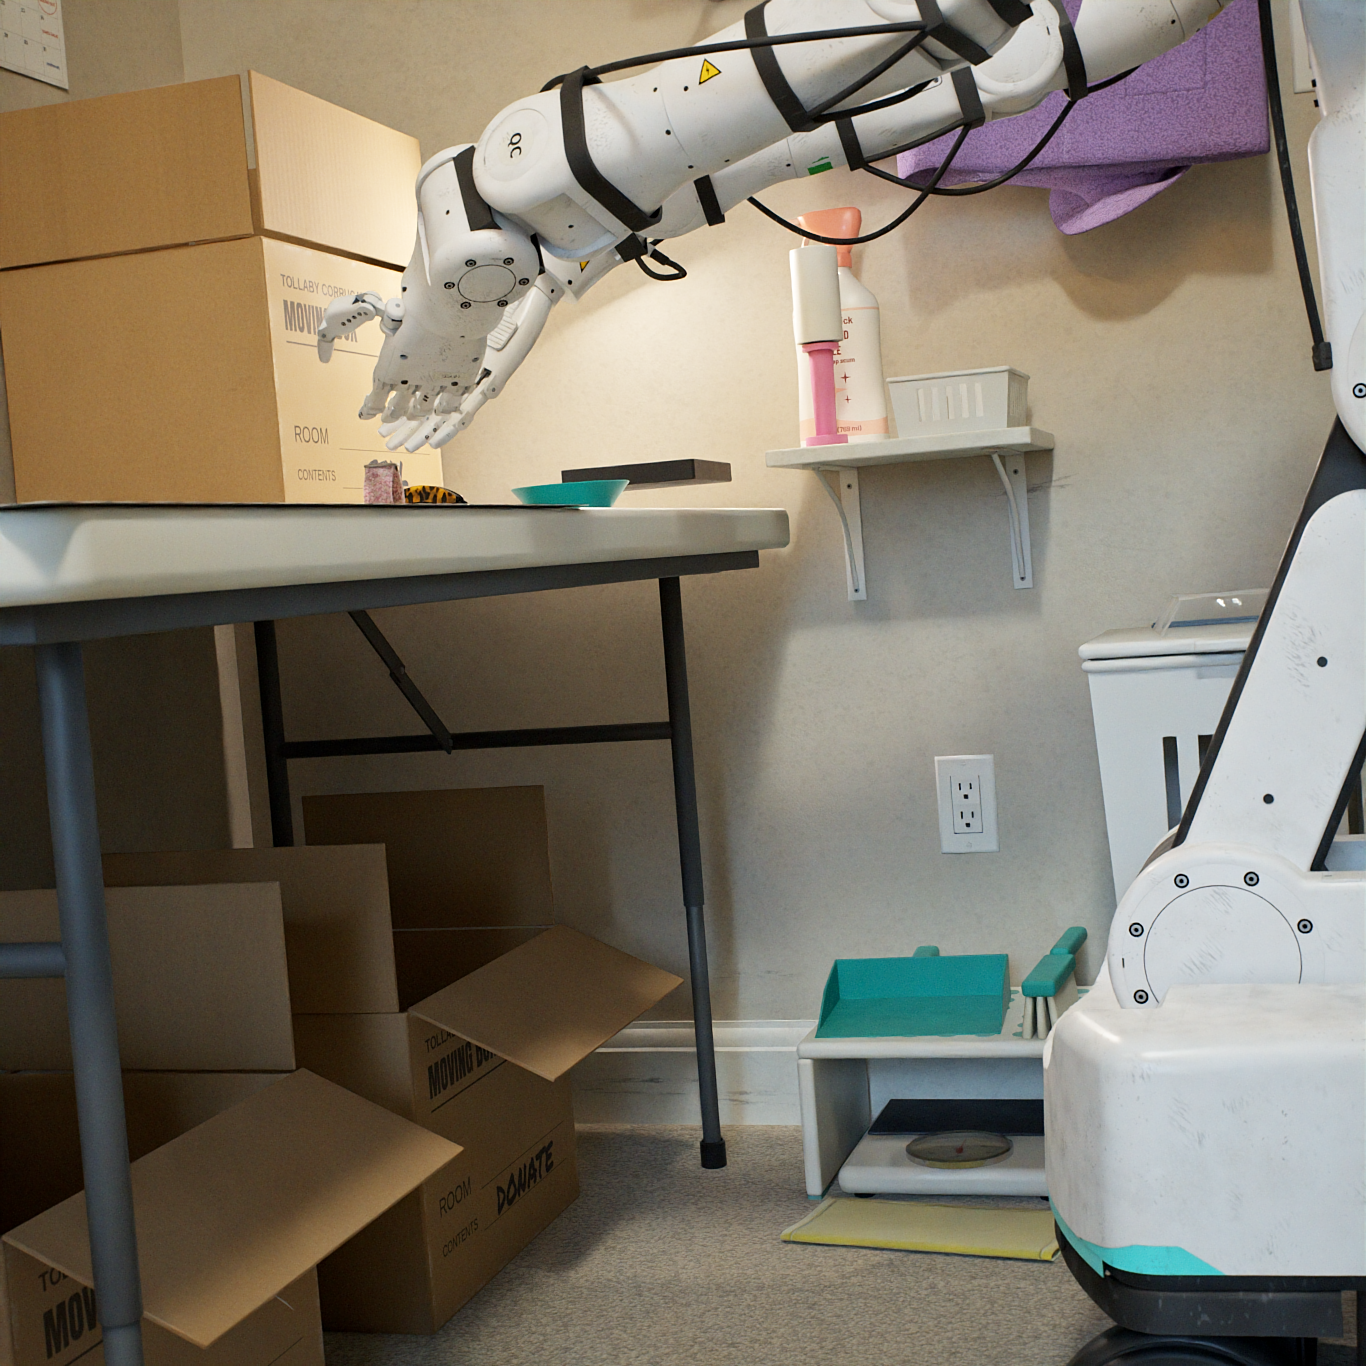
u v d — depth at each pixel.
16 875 2.223
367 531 1.306
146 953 1.727
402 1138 1.630
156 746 2.506
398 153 2.365
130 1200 1.139
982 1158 2.171
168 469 2.095
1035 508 2.385
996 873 2.431
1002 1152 2.186
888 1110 2.398
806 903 2.503
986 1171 2.161
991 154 2.229
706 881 2.538
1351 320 1.346
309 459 2.118
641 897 2.565
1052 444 2.351
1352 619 1.392
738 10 2.443
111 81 2.495
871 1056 2.185
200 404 2.079
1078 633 2.382
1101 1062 1.275
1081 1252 1.328
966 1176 2.165
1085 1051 1.302
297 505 1.242
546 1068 1.869
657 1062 2.560
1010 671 2.408
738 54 1.324
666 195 1.405
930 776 2.446
